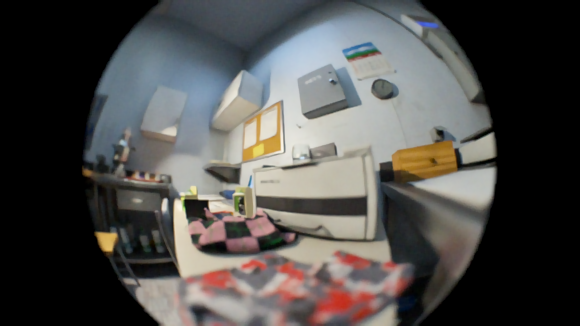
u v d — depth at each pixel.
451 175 0.099
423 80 0.287
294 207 0.273
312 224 0.239
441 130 0.227
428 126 0.316
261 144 1.039
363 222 0.177
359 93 0.578
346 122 0.627
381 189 0.446
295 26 1.074
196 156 1.188
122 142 0.292
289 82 0.950
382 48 0.429
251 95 1.018
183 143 1.051
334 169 0.227
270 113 1.020
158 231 0.476
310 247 0.202
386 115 0.480
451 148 0.134
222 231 0.190
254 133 1.130
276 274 0.119
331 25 0.695
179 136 1.007
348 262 0.119
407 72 0.353
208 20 0.800
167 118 0.720
